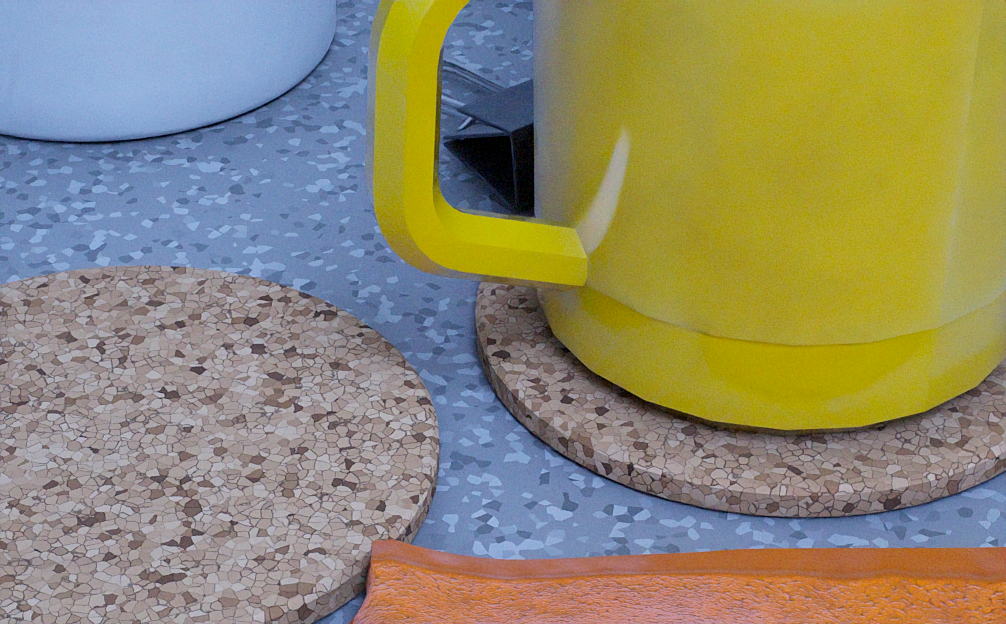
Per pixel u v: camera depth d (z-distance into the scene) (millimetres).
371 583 375
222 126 501
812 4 363
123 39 482
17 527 389
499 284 445
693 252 391
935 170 382
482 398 428
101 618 372
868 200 382
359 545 387
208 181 484
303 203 478
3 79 488
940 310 398
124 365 424
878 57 368
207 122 498
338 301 451
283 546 386
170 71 488
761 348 397
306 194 481
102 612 373
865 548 392
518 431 421
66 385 419
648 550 396
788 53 368
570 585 381
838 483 400
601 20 381
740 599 378
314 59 515
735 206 384
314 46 514
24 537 387
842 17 364
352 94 512
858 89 371
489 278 401
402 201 383
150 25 482
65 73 485
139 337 431
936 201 386
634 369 410
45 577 380
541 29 402
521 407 419
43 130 492
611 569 387
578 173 401
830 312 393
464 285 456
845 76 369
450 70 516
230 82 496
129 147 494
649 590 379
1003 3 371
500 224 398
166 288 443
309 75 518
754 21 366
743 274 390
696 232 389
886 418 407
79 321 435
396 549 382
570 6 387
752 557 390
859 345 397
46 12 478
